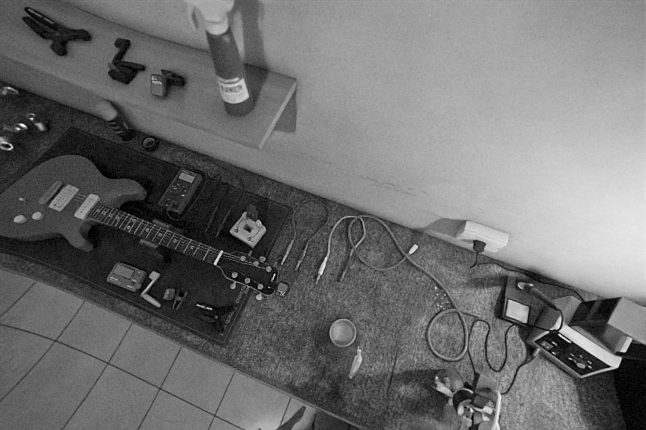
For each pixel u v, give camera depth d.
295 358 0.959
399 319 1.004
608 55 0.480
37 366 1.690
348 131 0.815
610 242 0.807
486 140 0.676
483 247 0.947
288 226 1.127
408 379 0.937
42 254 1.083
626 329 0.791
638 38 0.463
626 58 0.481
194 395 1.627
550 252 0.933
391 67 0.614
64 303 1.808
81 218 1.046
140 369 1.674
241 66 0.599
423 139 0.742
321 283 1.047
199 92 0.712
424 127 0.710
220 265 0.945
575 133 0.588
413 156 0.804
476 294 1.034
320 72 0.689
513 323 0.988
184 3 0.667
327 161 0.966
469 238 0.966
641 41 0.465
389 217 1.118
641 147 0.580
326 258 1.071
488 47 0.515
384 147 0.816
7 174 1.208
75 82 0.724
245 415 1.593
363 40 0.588
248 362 0.955
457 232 0.996
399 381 0.935
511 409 0.908
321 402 0.914
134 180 1.196
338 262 1.075
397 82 0.637
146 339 1.732
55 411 1.614
